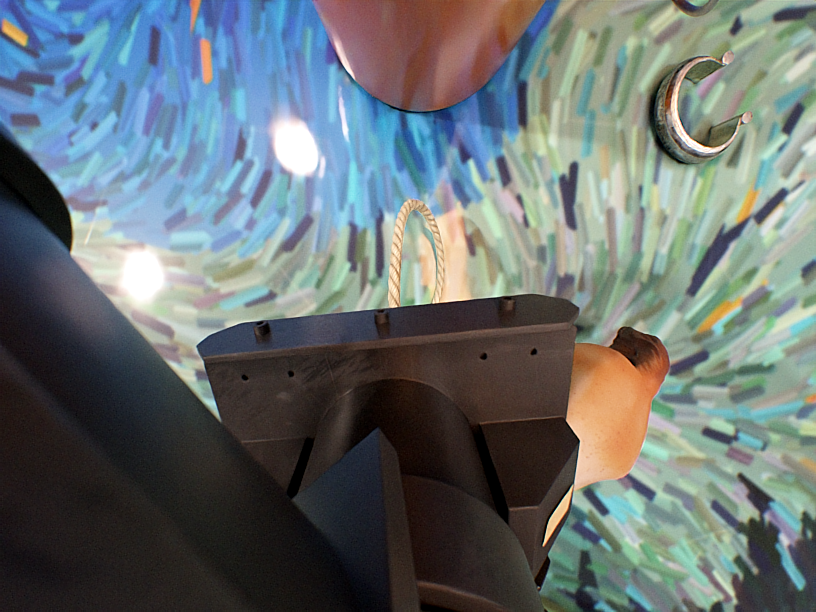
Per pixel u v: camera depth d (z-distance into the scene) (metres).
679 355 0.271
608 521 0.285
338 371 0.088
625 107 0.257
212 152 0.270
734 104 0.254
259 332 0.085
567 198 0.264
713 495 0.280
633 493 0.282
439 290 0.266
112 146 0.273
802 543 0.281
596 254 0.267
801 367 0.269
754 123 0.255
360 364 0.087
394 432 0.069
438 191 0.267
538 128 0.260
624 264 0.267
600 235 0.265
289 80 0.264
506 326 0.074
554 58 0.256
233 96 0.266
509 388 0.089
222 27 0.262
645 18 0.251
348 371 0.088
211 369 0.089
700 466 0.278
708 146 0.253
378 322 0.084
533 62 0.257
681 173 0.260
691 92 0.254
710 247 0.263
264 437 0.096
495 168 0.264
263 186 0.271
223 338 0.087
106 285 0.283
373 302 0.276
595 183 0.262
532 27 0.254
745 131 0.255
